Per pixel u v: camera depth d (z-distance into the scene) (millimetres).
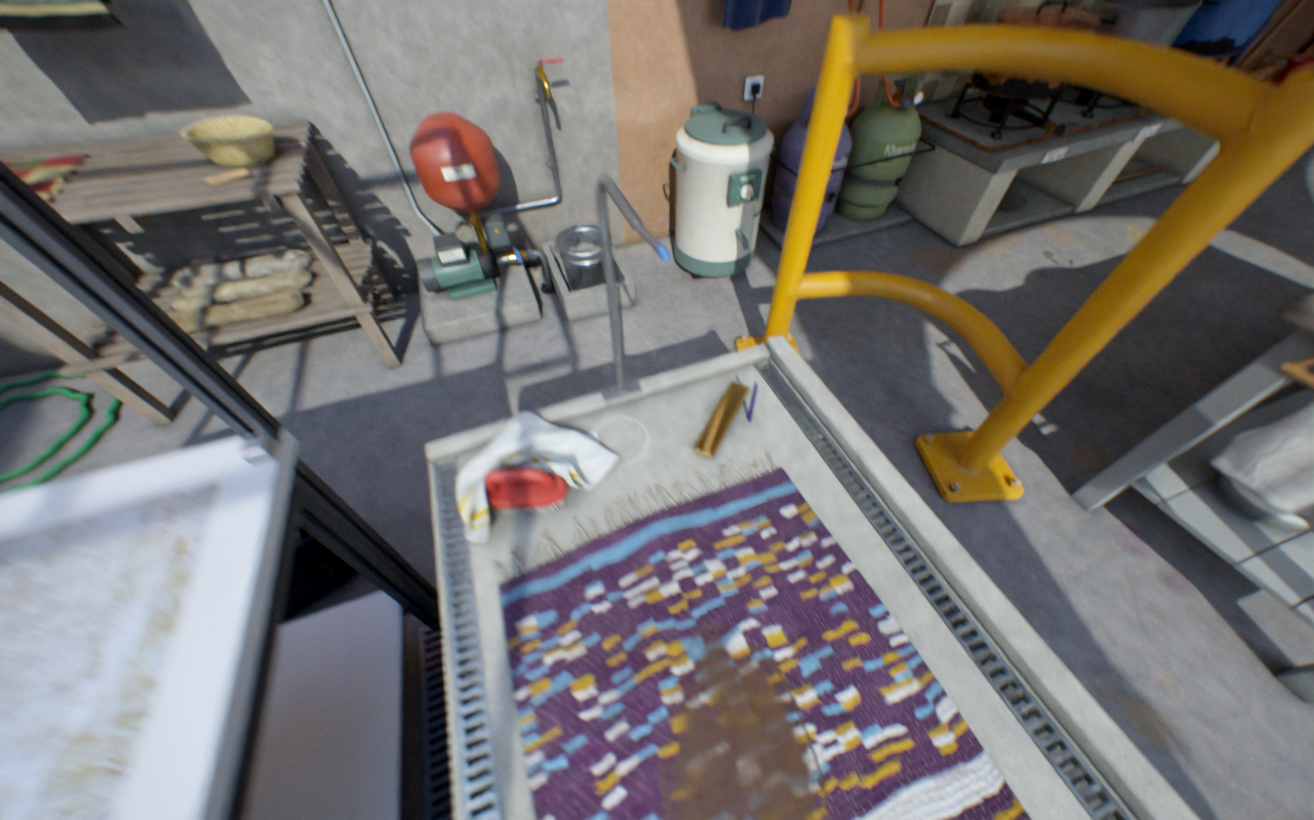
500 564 807
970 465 1467
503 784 625
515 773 631
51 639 519
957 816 598
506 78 1735
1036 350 1878
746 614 744
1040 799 614
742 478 909
